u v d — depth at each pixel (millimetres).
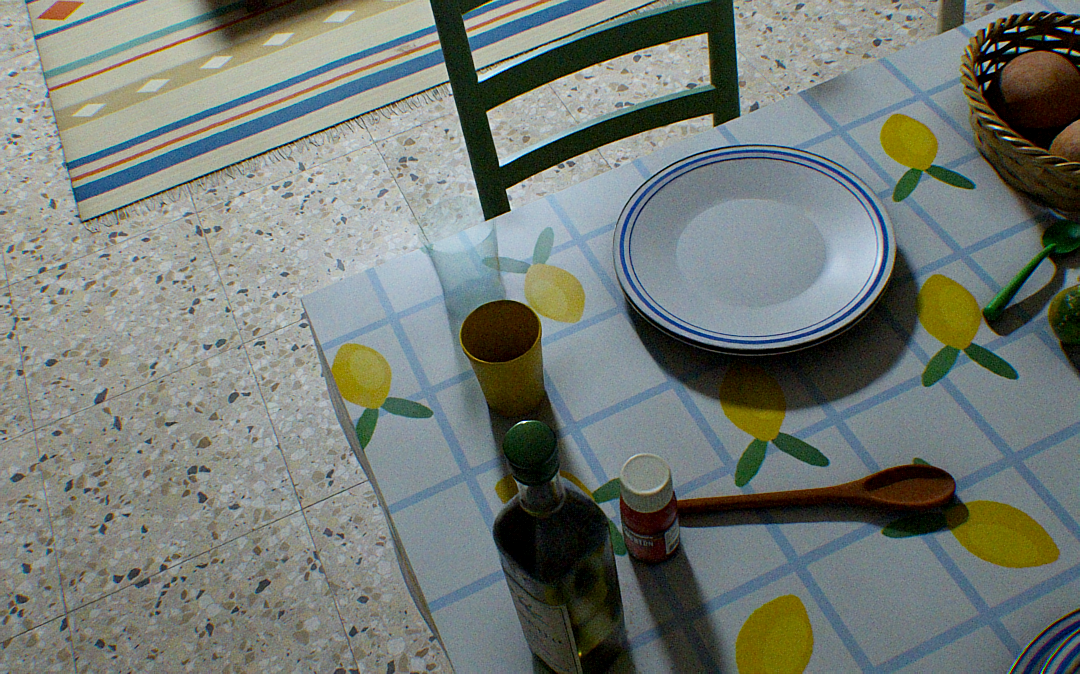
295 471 1915
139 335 2158
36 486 1967
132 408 2048
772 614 854
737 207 1101
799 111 1195
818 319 989
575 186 1169
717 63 1416
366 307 1103
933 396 955
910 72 1210
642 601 874
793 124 1184
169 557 1842
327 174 2375
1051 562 851
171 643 1746
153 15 2819
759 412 968
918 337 995
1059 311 945
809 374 985
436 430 1000
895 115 1172
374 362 1058
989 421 933
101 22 2830
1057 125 1107
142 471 1957
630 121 1446
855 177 1084
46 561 1869
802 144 1164
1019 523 874
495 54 2543
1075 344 954
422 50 2588
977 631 826
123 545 1868
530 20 2605
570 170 2286
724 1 1357
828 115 1185
